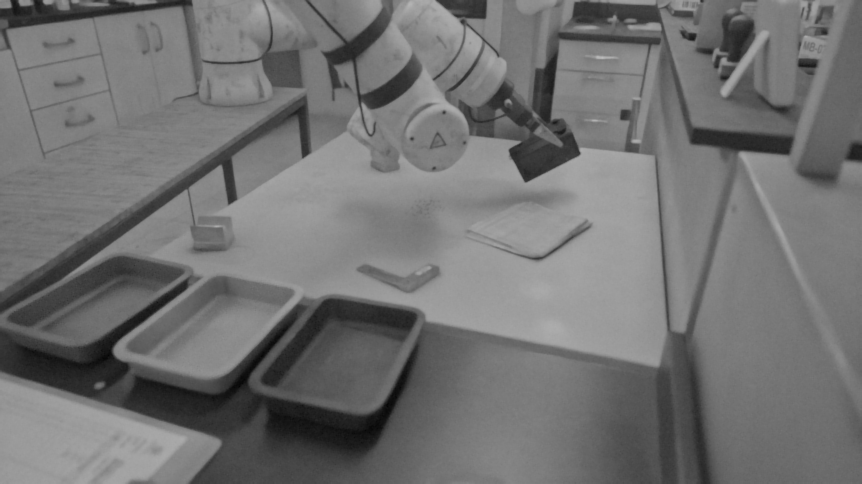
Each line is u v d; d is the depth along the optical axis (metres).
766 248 0.391
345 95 4.400
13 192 1.044
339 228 0.979
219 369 0.570
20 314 0.660
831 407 0.259
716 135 0.545
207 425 0.552
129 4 2.854
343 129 4.209
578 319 0.754
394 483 0.497
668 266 0.851
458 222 1.008
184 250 0.901
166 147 1.282
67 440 0.529
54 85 2.548
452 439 0.542
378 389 0.594
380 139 0.945
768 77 0.627
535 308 0.775
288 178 1.179
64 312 0.705
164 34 3.105
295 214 1.025
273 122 1.580
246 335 0.671
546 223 0.990
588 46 3.071
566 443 0.540
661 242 0.983
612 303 0.789
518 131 1.482
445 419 0.564
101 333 0.619
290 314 0.688
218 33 1.532
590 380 0.618
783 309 0.340
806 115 0.458
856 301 0.296
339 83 4.369
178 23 3.189
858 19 0.408
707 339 0.523
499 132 1.498
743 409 0.385
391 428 0.553
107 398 0.582
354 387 0.596
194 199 3.040
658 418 0.566
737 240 0.472
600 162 1.298
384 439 0.540
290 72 4.250
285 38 1.642
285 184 1.150
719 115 0.585
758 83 0.670
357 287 0.813
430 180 1.183
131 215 1.011
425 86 0.795
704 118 0.574
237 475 0.502
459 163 1.277
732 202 0.512
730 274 0.477
